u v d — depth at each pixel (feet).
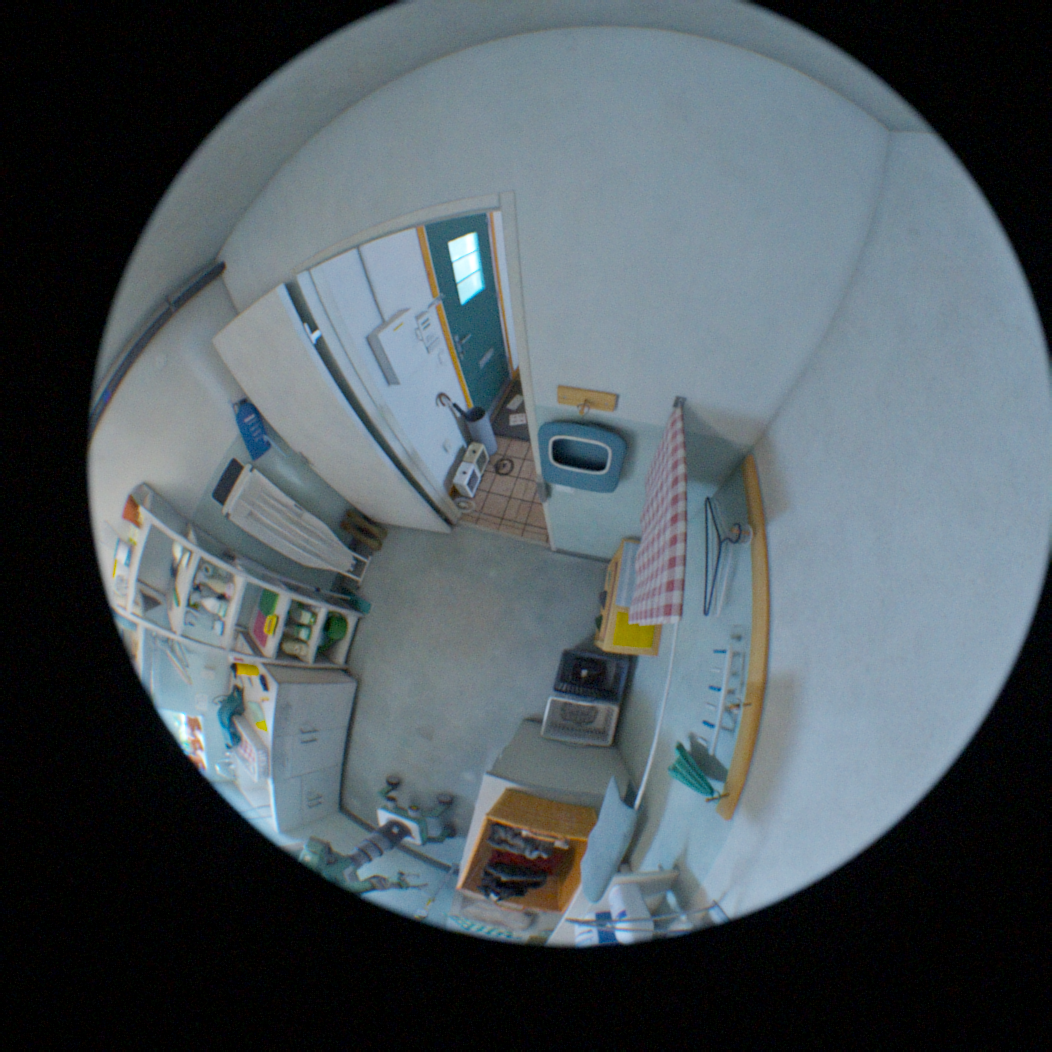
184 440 1.220
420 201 1.146
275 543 3.318
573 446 2.995
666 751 1.856
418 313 4.548
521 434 8.838
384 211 1.170
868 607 0.672
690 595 3.120
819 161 0.441
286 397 2.663
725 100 0.391
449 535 6.750
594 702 4.040
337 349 2.553
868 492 0.886
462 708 4.151
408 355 4.296
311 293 1.844
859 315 0.911
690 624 2.820
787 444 1.787
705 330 1.648
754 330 1.519
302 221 1.034
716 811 0.621
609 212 1.170
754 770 0.714
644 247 1.307
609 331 1.855
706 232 1.119
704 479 3.009
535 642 5.276
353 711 3.423
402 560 6.214
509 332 9.254
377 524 6.765
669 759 1.700
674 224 1.140
